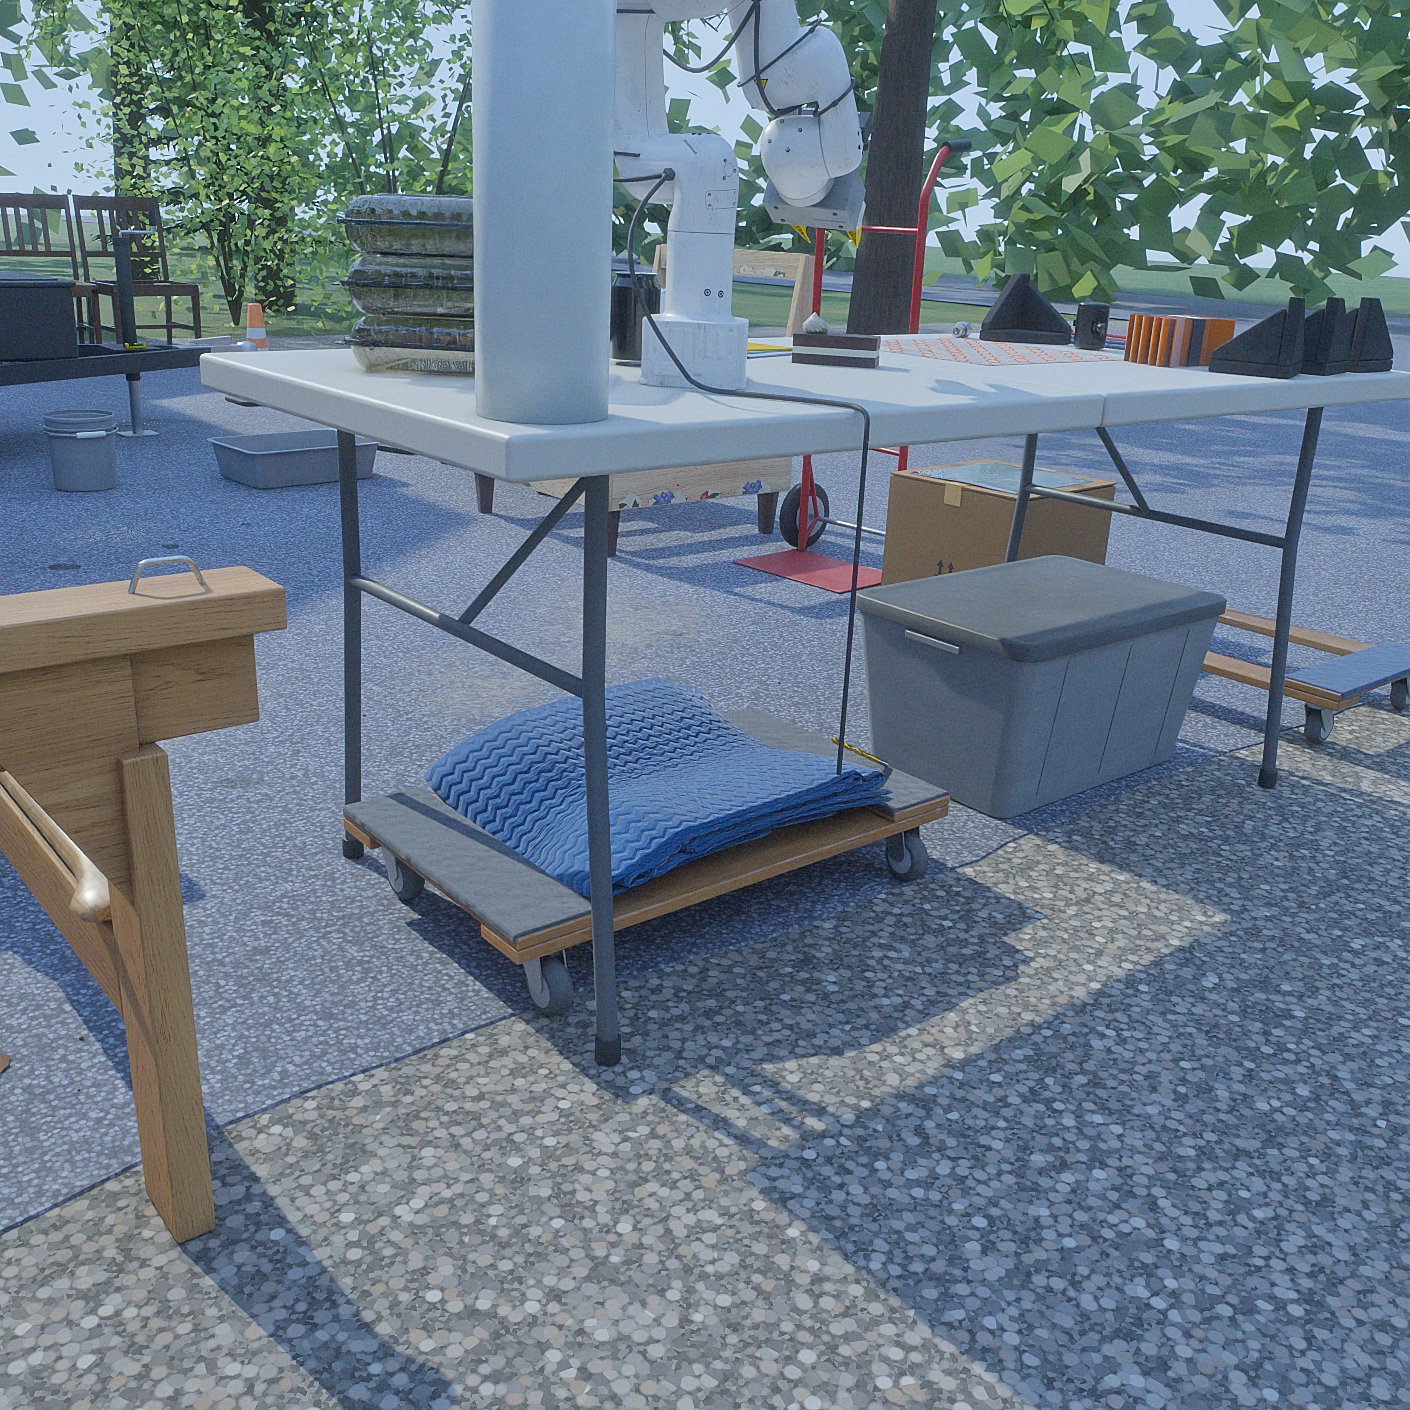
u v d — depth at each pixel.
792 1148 1.469
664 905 1.736
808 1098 1.554
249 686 1.197
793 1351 1.203
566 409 1.294
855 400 1.573
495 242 1.247
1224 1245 1.352
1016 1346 1.218
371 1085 1.541
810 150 1.650
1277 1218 1.392
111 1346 1.171
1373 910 2.053
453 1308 1.233
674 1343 1.205
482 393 1.309
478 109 1.226
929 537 3.443
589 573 1.428
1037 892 2.064
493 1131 1.474
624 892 1.754
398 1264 1.281
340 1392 1.138
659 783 1.914
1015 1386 1.175
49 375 4.968
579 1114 1.509
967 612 2.330
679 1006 1.724
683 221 1.593
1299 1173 1.462
